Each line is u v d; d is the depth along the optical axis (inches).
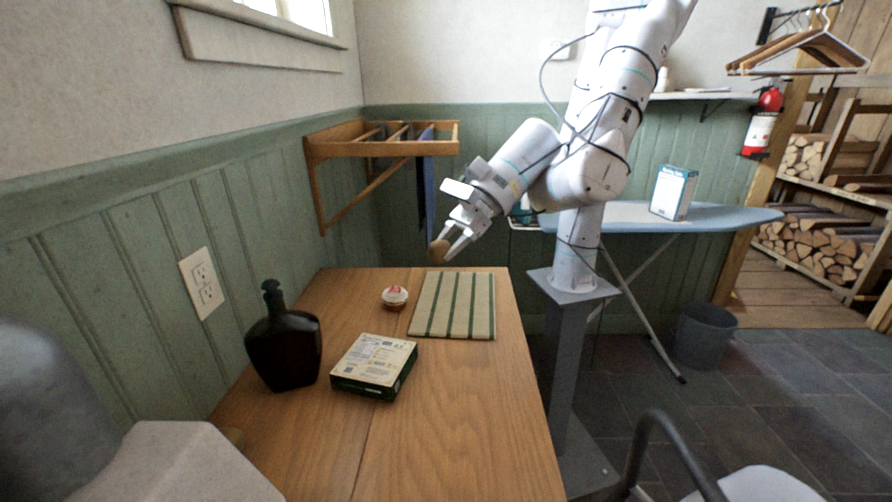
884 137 100.15
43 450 12.11
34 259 14.93
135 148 19.70
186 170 23.01
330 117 48.66
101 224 17.72
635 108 24.32
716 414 66.56
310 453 22.41
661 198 61.79
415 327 33.53
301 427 24.12
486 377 27.99
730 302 99.94
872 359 78.98
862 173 105.05
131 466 13.95
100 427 13.84
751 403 68.73
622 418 66.08
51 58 15.65
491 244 78.64
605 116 24.15
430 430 23.77
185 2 21.53
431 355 30.35
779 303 99.17
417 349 29.96
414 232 77.79
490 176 26.91
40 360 11.94
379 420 24.54
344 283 41.61
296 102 39.12
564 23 60.63
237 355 28.49
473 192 25.11
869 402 68.48
